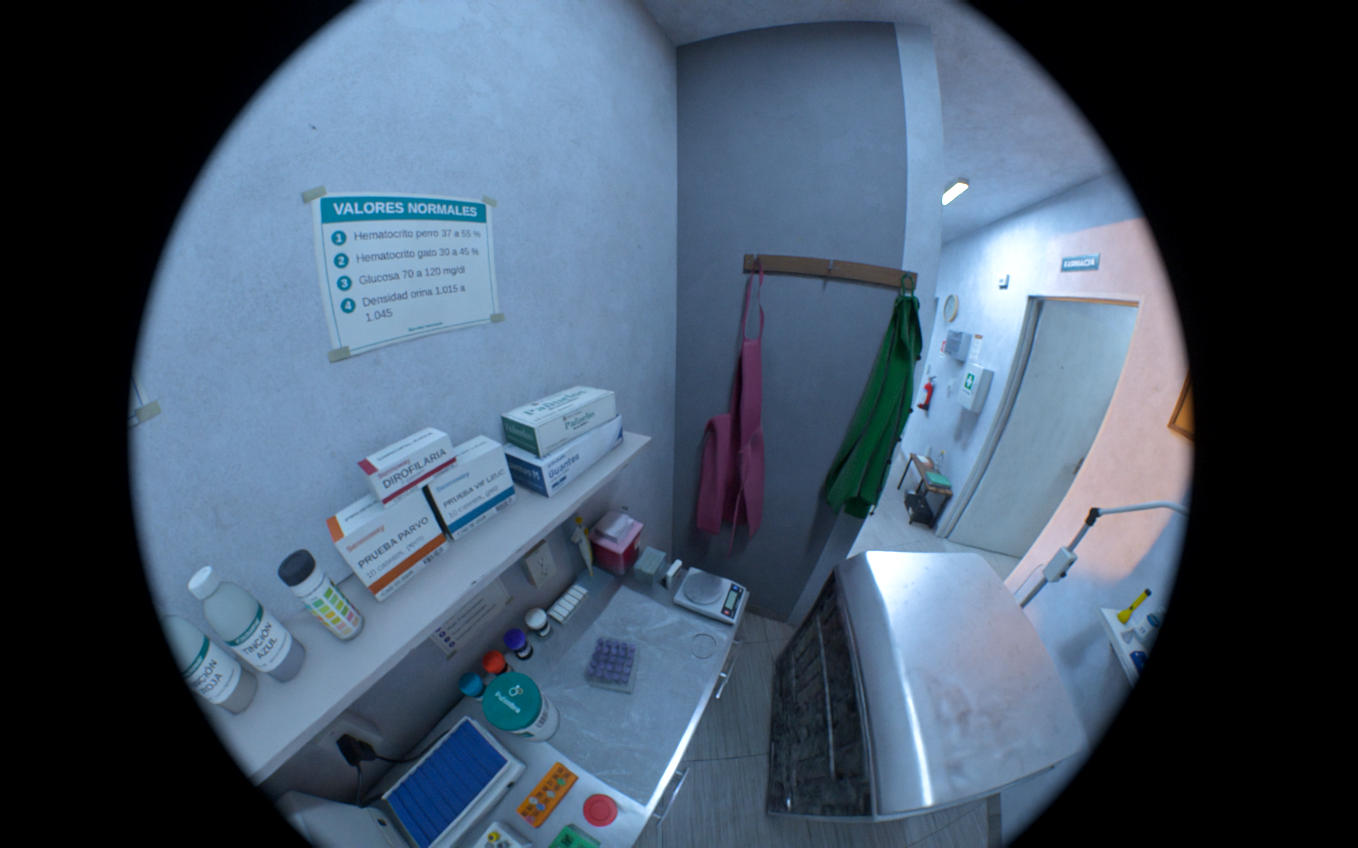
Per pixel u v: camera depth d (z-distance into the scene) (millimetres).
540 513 443
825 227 713
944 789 192
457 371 412
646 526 1252
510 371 509
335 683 150
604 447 605
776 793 657
